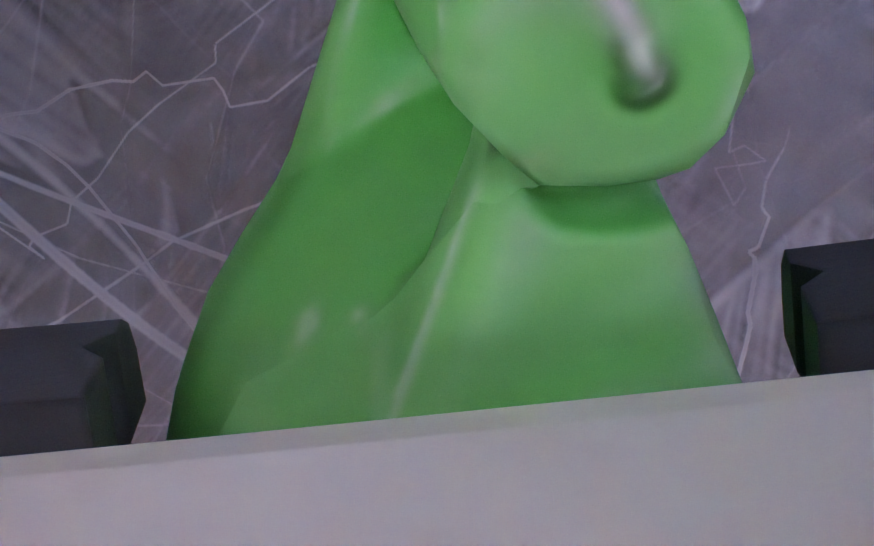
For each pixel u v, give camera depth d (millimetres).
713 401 89
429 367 117
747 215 251
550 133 109
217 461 88
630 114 109
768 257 253
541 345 116
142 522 83
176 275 278
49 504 86
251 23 260
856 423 85
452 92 107
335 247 128
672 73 109
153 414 288
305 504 83
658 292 115
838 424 85
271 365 128
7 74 273
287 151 266
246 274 134
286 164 140
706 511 79
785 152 247
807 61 242
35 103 274
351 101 134
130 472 88
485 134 108
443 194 125
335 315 125
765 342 257
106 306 283
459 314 115
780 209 250
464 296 115
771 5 240
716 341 116
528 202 112
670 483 82
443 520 81
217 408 131
